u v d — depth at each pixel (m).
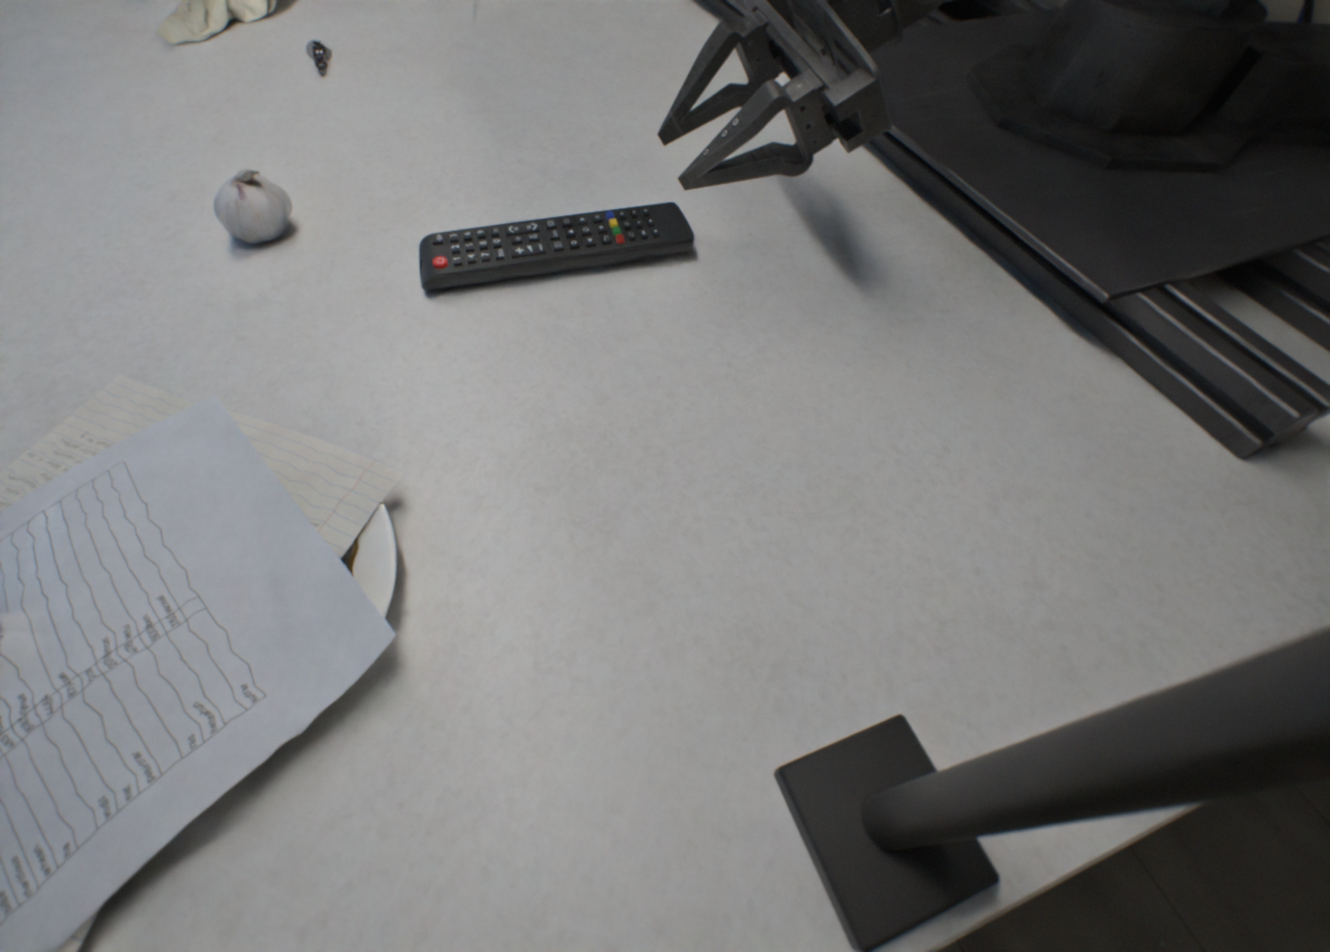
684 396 0.373
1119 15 0.436
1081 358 0.401
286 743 0.254
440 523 0.317
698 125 0.423
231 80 0.613
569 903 0.224
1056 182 0.444
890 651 0.282
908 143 0.481
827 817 0.232
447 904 0.223
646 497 0.329
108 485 0.310
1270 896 0.853
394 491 0.328
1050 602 0.298
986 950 0.812
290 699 0.249
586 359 0.390
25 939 0.209
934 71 0.554
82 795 0.226
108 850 0.218
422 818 0.239
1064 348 0.406
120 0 0.733
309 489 0.306
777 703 0.267
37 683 0.246
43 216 0.470
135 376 0.374
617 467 0.341
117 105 0.577
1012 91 0.513
